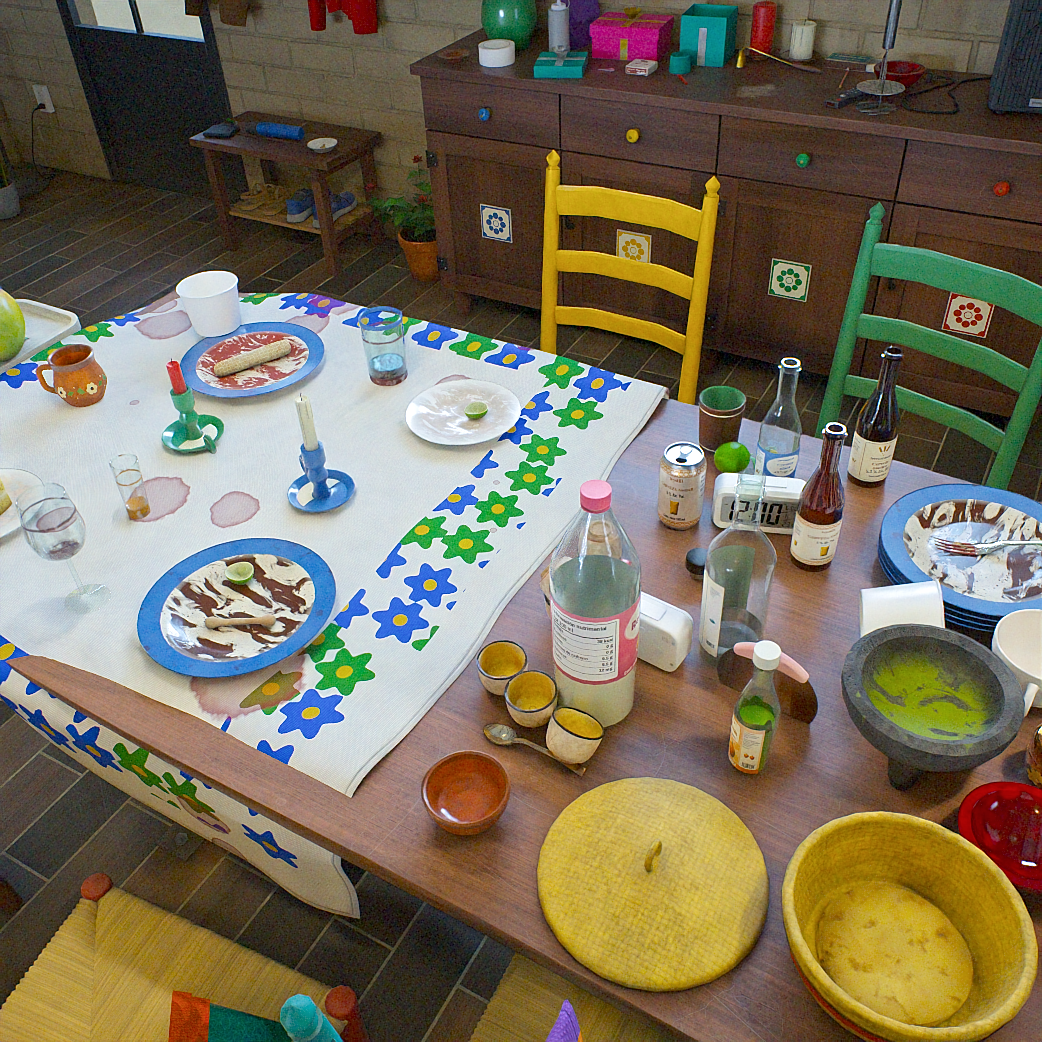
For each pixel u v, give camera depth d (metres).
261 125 3.770
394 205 3.749
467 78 2.954
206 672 1.290
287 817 1.147
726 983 0.979
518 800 1.149
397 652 1.331
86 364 1.786
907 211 2.568
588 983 0.989
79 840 2.014
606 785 1.143
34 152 4.918
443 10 3.395
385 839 1.119
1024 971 0.891
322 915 1.866
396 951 1.806
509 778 1.118
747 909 1.018
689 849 1.057
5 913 1.900
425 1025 1.705
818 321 2.877
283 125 3.743
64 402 1.845
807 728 1.207
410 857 1.100
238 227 4.275
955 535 1.402
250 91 4.019
